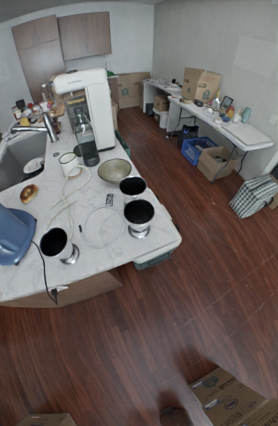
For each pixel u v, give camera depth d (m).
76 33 1.492
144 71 2.827
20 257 0.435
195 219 1.603
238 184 1.916
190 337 0.984
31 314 1.033
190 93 1.730
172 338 0.988
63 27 1.300
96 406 0.619
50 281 0.420
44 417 0.427
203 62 1.617
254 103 1.319
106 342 0.967
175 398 0.676
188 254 1.392
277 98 1.020
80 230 0.514
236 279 1.235
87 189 0.628
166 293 1.200
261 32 0.652
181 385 0.747
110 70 2.420
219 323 1.029
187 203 1.719
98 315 1.089
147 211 0.479
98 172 0.593
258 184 1.371
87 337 0.980
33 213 0.561
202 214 1.638
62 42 1.540
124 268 1.322
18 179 1.027
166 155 2.209
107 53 2.035
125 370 0.838
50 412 0.503
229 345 0.908
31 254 0.465
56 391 0.656
